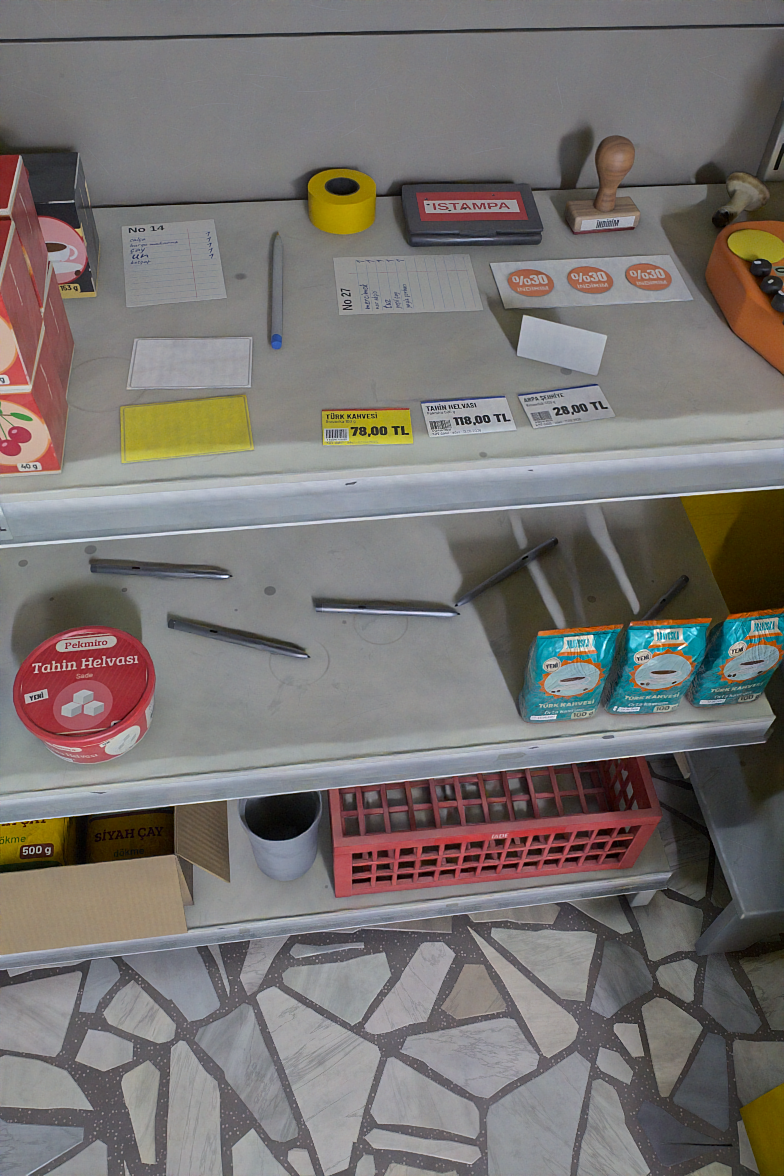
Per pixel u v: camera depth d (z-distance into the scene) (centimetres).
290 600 104.7
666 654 89.0
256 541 109.7
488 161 83.2
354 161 81.6
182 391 66.5
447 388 67.6
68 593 104.2
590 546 111.0
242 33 72.6
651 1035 130.4
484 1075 126.6
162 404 65.4
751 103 82.2
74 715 88.2
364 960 135.2
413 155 81.9
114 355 68.6
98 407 65.2
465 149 82.1
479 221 78.1
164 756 92.6
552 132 81.9
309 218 80.2
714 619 105.1
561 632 86.5
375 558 108.8
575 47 76.6
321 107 77.7
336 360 69.1
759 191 80.7
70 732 87.1
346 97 77.3
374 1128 122.4
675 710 97.8
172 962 134.1
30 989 131.3
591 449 64.3
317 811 119.6
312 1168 119.5
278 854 119.3
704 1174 120.5
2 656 99.0
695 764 127.9
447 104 78.8
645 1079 127.1
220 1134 121.5
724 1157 121.8
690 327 72.9
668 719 97.1
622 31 76.1
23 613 102.4
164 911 115.8
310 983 133.0
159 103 75.7
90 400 65.6
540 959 136.1
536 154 83.3
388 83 76.9
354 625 103.0
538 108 80.1
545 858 123.3
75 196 67.2
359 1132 122.1
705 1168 120.9
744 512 131.8
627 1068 127.8
